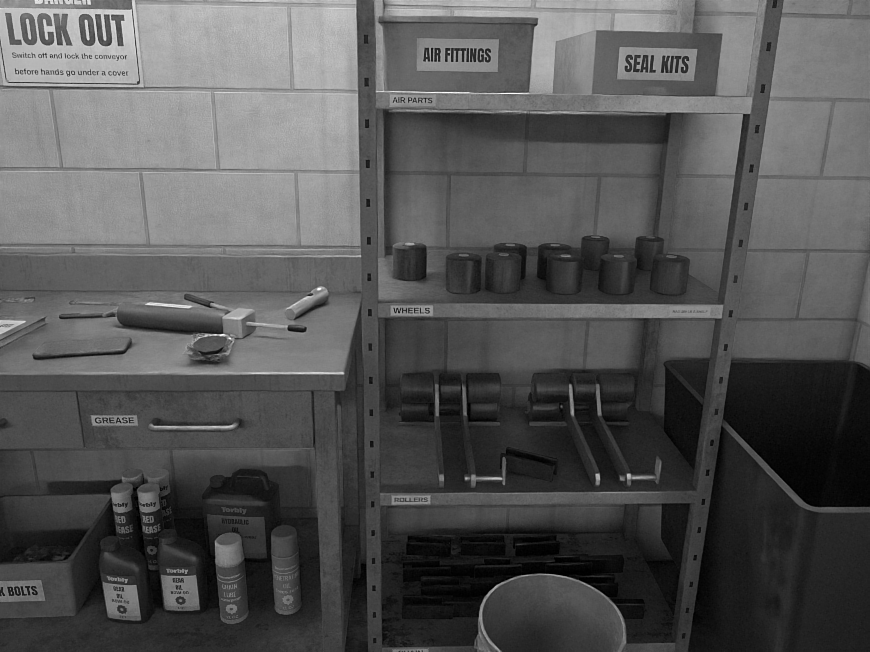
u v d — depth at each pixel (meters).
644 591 1.964
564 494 1.637
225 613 1.700
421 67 1.408
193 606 1.725
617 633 1.517
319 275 1.930
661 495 1.647
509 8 1.782
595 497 1.643
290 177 1.888
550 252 1.662
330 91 1.826
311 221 1.925
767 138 1.901
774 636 1.412
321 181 1.894
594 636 1.606
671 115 1.822
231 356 1.455
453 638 1.783
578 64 1.499
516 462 1.706
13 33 1.755
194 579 1.704
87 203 1.889
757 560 1.468
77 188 1.876
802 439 2.047
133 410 1.398
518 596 1.638
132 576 1.655
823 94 1.872
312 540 2.034
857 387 1.983
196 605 1.726
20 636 1.656
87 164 1.859
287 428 1.422
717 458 1.643
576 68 1.513
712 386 1.568
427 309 1.491
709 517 1.712
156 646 1.633
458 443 1.861
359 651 1.898
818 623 1.359
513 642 1.665
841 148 1.916
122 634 1.668
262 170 1.880
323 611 1.569
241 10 1.761
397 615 1.860
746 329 2.064
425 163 1.889
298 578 1.736
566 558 2.040
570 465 1.757
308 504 2.186
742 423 2.028
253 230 1.926
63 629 1.680
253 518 1.883
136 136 1.842
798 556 1.313
